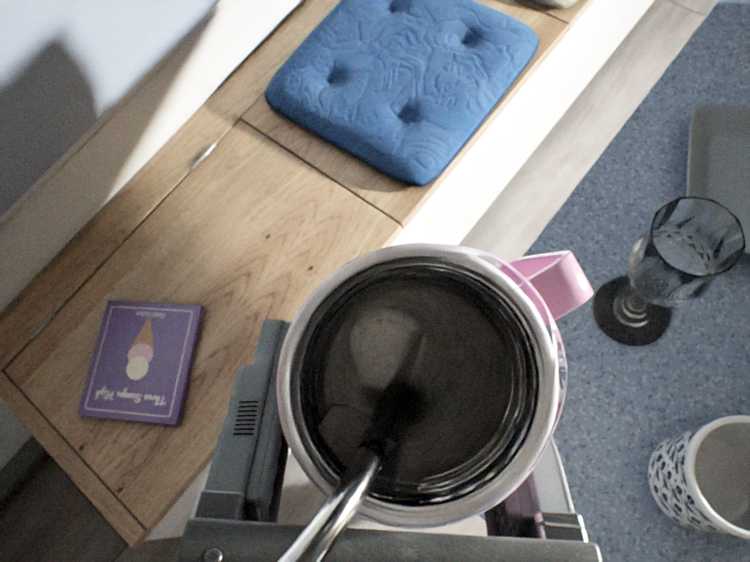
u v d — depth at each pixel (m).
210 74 1.050
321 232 0.942
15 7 0.707
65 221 0.981
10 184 0.825
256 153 1.019
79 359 0.927
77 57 0.801
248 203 0.984
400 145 0.928
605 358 0.516
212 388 0.875
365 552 0.125
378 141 0.938
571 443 0.495
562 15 1.024
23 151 0.814
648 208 0.560
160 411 0.861
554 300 0.145
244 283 0.930
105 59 0.834
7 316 0.978
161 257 0.972
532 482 0.152
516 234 1.371
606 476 0.481
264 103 1.056
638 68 1.483
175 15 0.883
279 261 0.935
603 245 0.554
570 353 0.522
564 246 0.559
